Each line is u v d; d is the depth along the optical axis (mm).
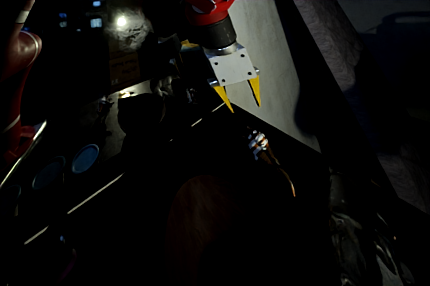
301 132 691
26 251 217
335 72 590
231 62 240
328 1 815
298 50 847
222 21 226
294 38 850
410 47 953
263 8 726
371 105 548
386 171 500
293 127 663
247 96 539
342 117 1016
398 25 985
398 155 496
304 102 764
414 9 932
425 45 909
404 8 961
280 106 640
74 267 175
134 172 307
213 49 245
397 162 488
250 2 673
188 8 241
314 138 747
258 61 618
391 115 628
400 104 739
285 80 705
